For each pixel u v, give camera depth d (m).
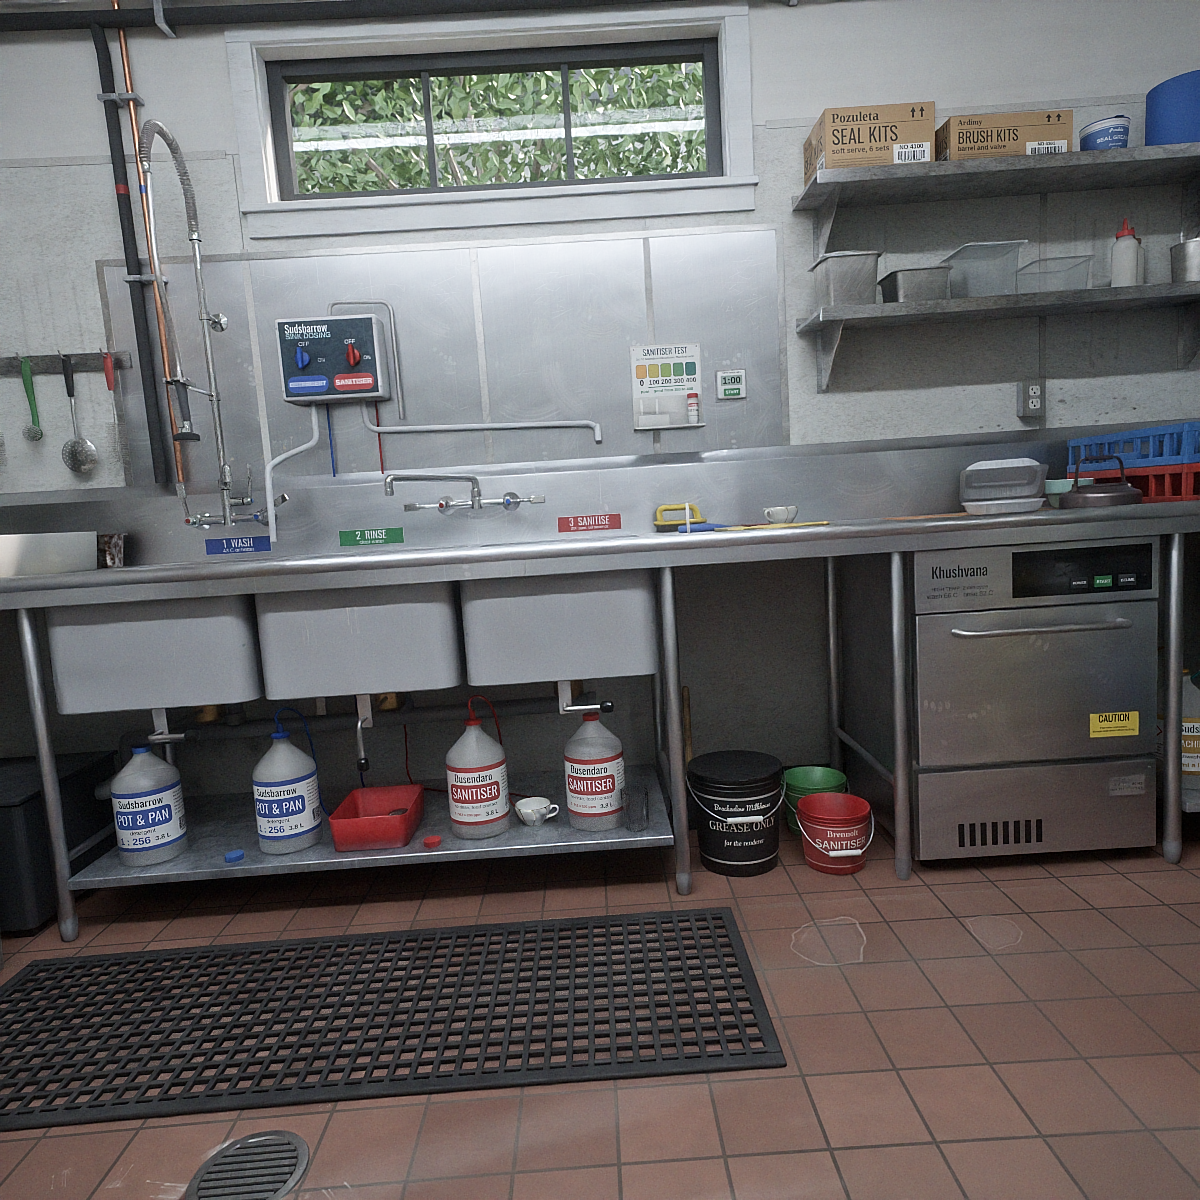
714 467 2.551
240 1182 1.263
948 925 1.862
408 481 2.326
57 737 2.655
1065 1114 1.297
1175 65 2.499
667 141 4.605
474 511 2.551
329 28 2.421
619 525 2.563
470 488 2.543
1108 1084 1.356
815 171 2.356
